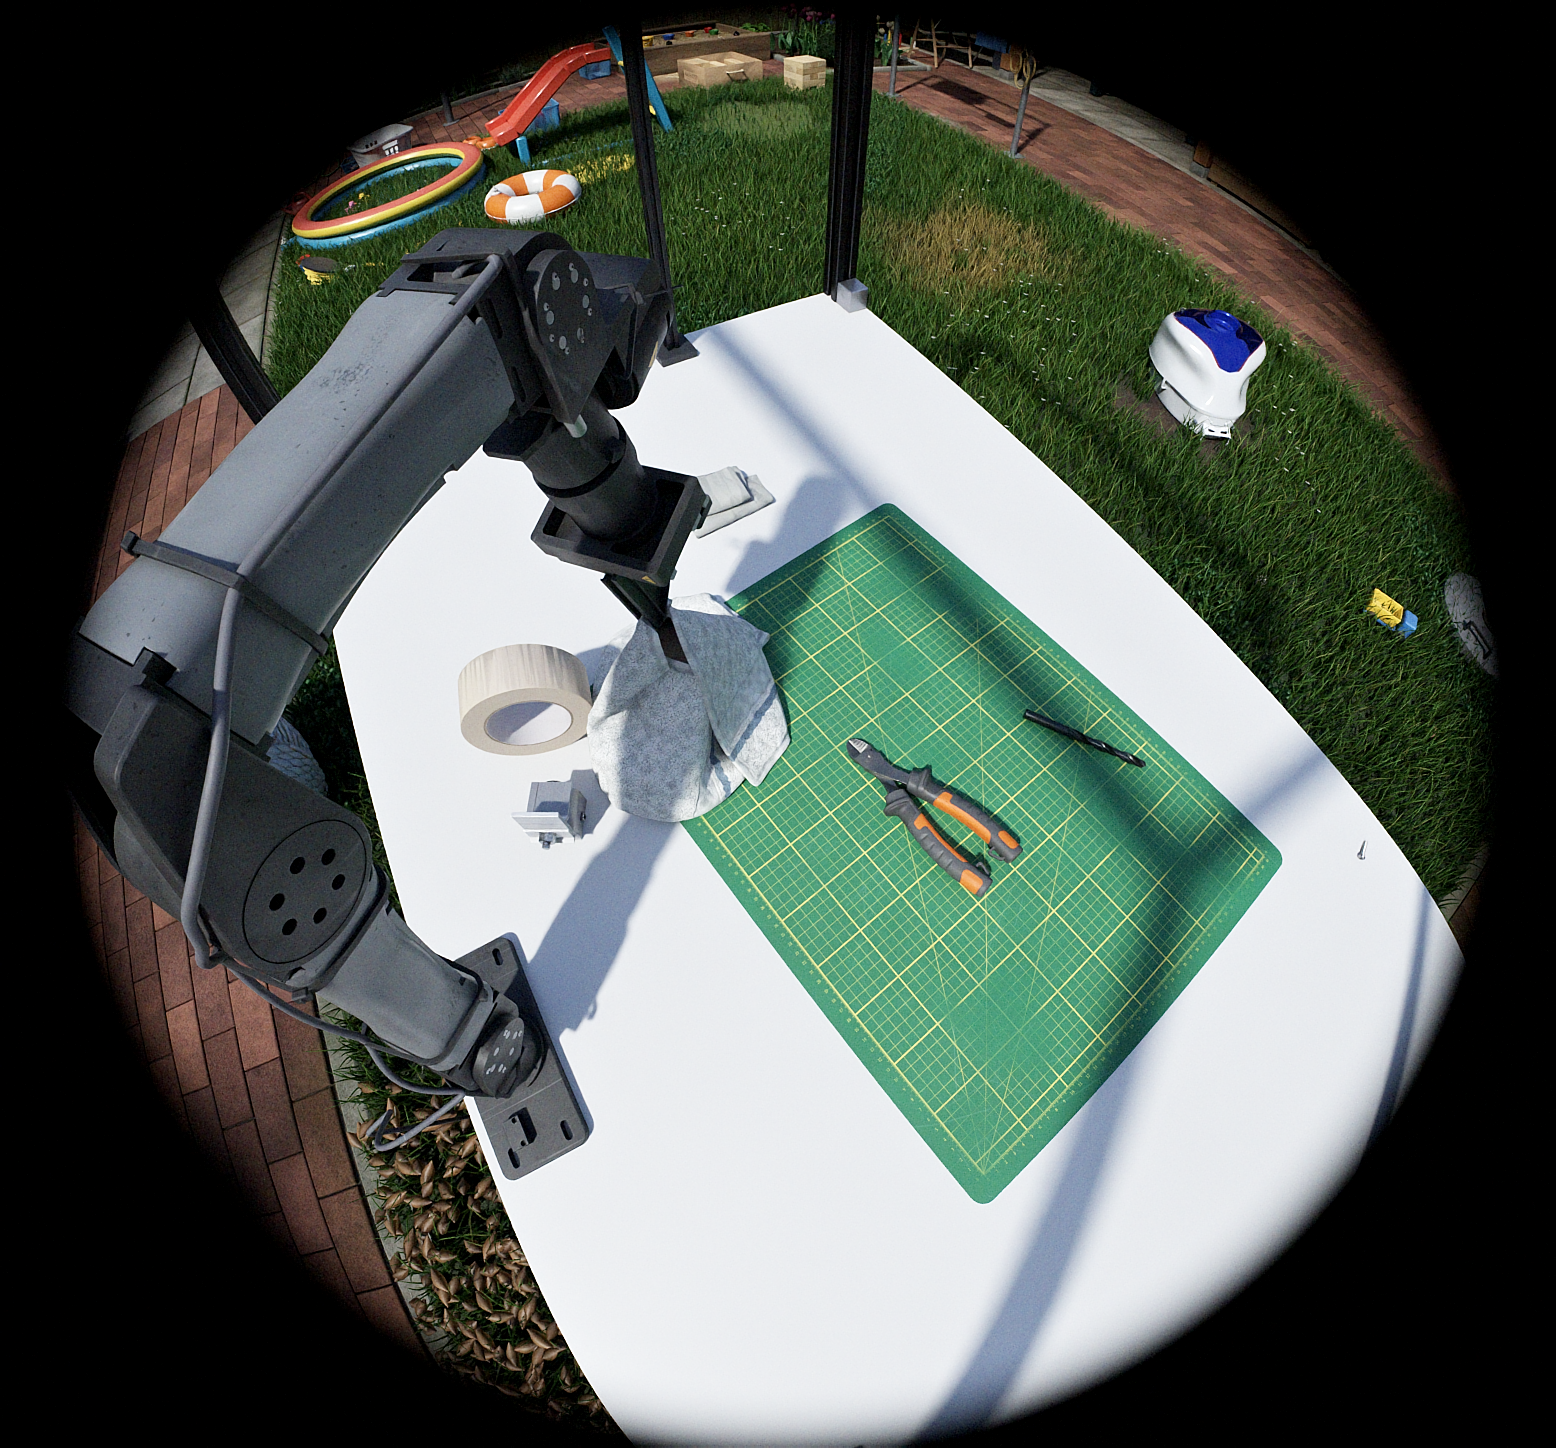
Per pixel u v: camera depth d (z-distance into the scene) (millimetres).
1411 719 1511
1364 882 569
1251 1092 488
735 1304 429
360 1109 1168
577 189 2786
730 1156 478
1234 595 1696
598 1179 469
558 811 558
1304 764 629
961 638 696
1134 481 1868
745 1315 425
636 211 2782
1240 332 1919
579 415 288
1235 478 1910
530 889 574
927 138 3260
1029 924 557
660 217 757
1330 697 1520
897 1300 429
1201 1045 509
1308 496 1928
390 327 208
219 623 162
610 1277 436
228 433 2152
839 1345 415
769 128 3415
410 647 696
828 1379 403
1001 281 2470
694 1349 413
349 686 673
